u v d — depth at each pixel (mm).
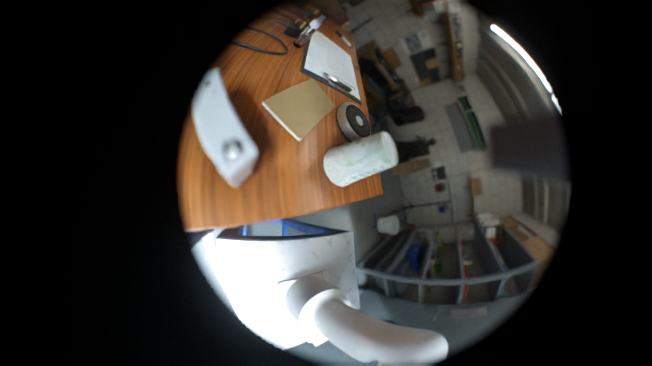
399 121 2431
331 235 270
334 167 187
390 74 1842
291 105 146
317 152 188
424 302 729
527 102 681
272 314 73
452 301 604
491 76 1256
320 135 199
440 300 681
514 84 779
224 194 62
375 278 1077
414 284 1054
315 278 178
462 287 514
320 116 199
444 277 1003
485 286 561
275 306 89
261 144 109
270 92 115
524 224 992
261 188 103
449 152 2461
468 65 1630
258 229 555
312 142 182
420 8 492
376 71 1789
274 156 124
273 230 652
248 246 109
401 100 2628
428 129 2715
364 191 277
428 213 2722
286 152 140
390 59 1596
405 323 452
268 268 122
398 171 2657
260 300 75
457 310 407
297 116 156
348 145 181
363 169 174
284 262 153
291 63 142
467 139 2192
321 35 213
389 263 1189
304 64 167
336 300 137
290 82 145
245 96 81
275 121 127
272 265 131
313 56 187
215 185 53
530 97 561
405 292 953
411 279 758
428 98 2649
